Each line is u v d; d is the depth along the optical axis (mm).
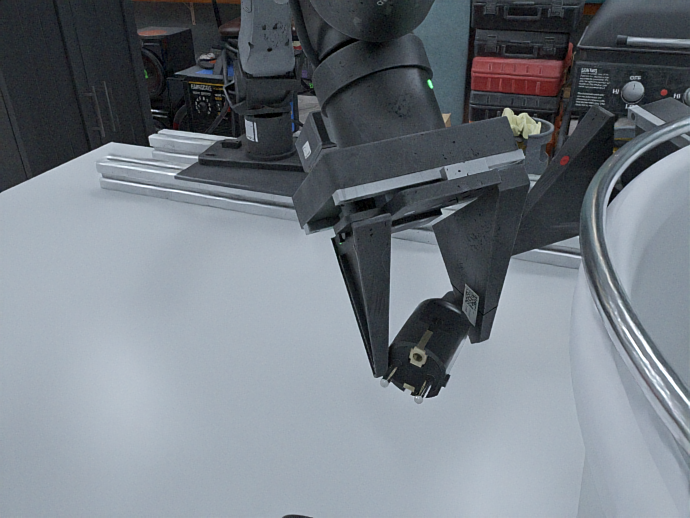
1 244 740
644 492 72
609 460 79
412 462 437
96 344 564
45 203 842
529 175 786
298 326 582
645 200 140
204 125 2161
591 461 86
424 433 460
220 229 762
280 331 575
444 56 2501
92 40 1713
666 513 68
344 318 591
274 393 502
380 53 293
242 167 813
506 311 595
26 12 1467
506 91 2325
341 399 494
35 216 806
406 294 625
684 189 159
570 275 650
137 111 1962
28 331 584
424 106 298
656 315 179
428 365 316
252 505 408
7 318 604
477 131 297
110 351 555
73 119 1667
